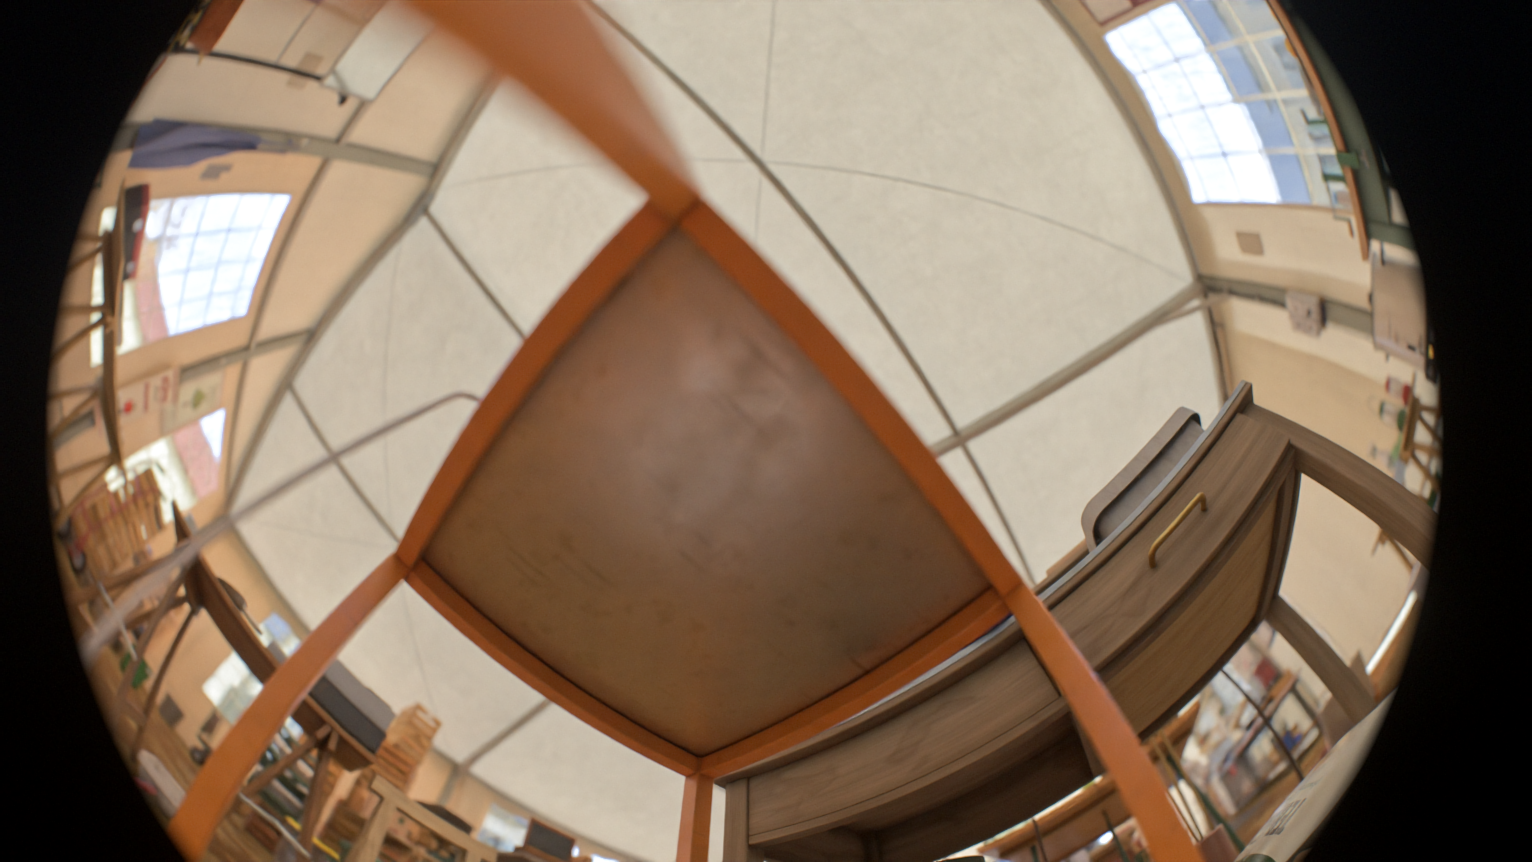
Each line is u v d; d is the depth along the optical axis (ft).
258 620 7.308
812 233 7.503
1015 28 4.243
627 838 12.993
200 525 6.181
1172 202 4.654
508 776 11.531
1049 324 6.986
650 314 0.974
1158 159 4.350
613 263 0.854
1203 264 4.820
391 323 9.150
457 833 2.485
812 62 5.723
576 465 1.100
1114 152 4.832
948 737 1.391
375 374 9.188
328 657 0.708
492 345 9.996
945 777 1.248
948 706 1.517
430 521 1.078
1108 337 6.680
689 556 1.185
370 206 6.965
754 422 1.056
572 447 1.084
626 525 1.156
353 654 9.687
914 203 6.661
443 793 9.489
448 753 10.917
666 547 1.177
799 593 1.224
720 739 1.493
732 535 1.160
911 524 1.146
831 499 1.122
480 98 6.753
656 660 1.332
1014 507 9.161
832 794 1.493
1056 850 3.087
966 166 6.027
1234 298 4.271
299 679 0.585
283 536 8.655
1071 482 8.372
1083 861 4.143
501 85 0.178
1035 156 5.487
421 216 8.801
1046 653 0.887
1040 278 6.611
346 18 2.285
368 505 9.338
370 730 2.395
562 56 0.193
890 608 1.247
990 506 9.346
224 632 1.931
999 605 1.149
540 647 1.339
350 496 9.358
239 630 1.797
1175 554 1.114
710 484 1.112
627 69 0.259
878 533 1.156
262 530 8.370
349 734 2.209
